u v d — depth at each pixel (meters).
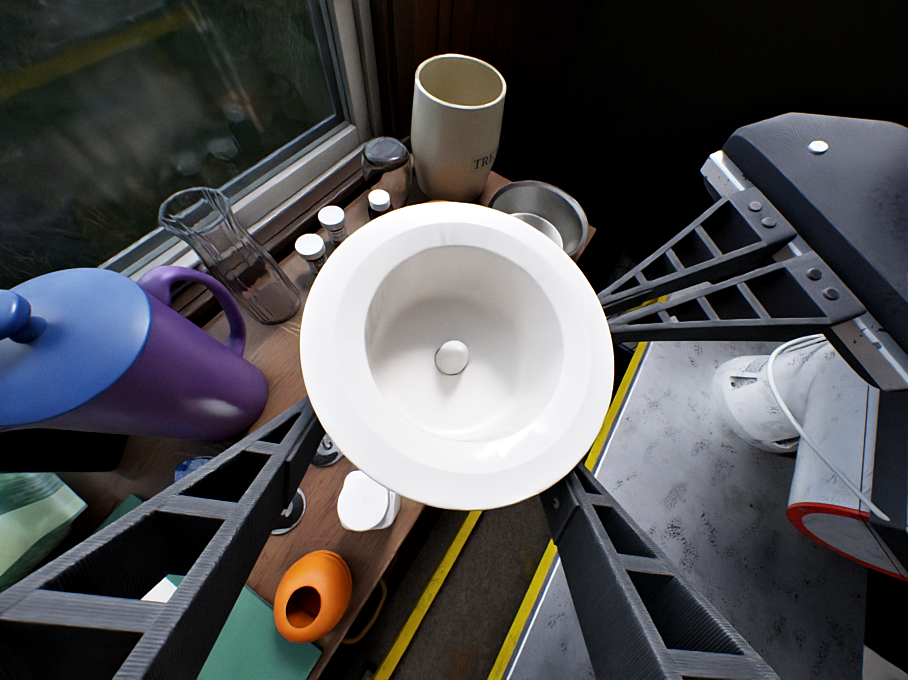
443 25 0.587
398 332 0.101
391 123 0.624
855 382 0.323
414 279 0.095
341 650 0.962
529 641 0.341
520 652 0.336
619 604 0.055
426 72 0.516
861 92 0.960
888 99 0.942
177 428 0.318
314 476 0.414
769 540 0.408
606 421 0.492
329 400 0.064
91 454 0.361
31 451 0.305
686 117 1.239
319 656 0.335
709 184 0.151
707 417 0.470
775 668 0.353
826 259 0.114
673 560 0.387
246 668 0.325
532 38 0.921
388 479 0.061
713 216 0.131
